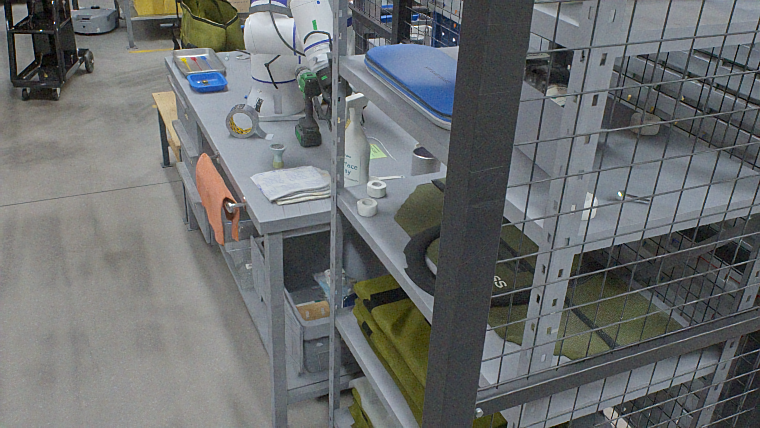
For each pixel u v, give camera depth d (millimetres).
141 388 2387
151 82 4980
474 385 895
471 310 828
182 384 2412
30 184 3598
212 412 2308
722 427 1451
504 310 1379
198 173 2136
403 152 2209
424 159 2001
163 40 5867
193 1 3491
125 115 4440
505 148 735
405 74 1439
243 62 2910
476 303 826
